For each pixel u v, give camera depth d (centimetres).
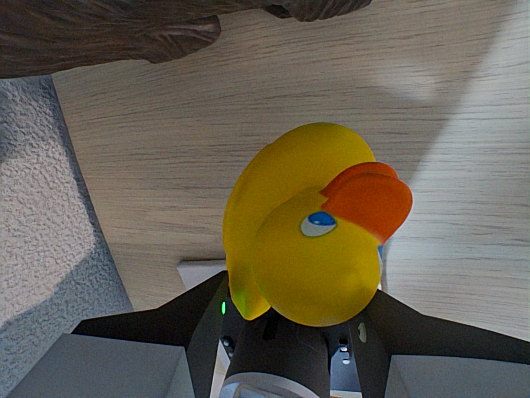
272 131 22.5
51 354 7.1
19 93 25.2
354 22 17.9
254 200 12.4
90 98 26.1
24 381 6.4
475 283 22.6
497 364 6.0
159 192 28.2
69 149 30.9
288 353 23.1
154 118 25.0
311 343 24.6
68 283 30.3
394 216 8.0
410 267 23.8
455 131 18.6
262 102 21.8
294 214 8.8
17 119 25.1
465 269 22.4
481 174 19.2
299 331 25.2
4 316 23.7
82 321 8.5
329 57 19.2
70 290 30.5
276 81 20.9
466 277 22.6
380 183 7.6
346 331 25.3
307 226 8.3
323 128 11.8
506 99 17.0
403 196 7.6
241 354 24.5
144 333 8.0
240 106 22.5
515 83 16.6
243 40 20.3
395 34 17.4
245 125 23.0
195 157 25.4
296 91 20.8
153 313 9.1
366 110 19.9
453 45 16.7
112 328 8.2
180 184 27.1
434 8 16.3
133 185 28.8
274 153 12.3
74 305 30.9
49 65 13.3
